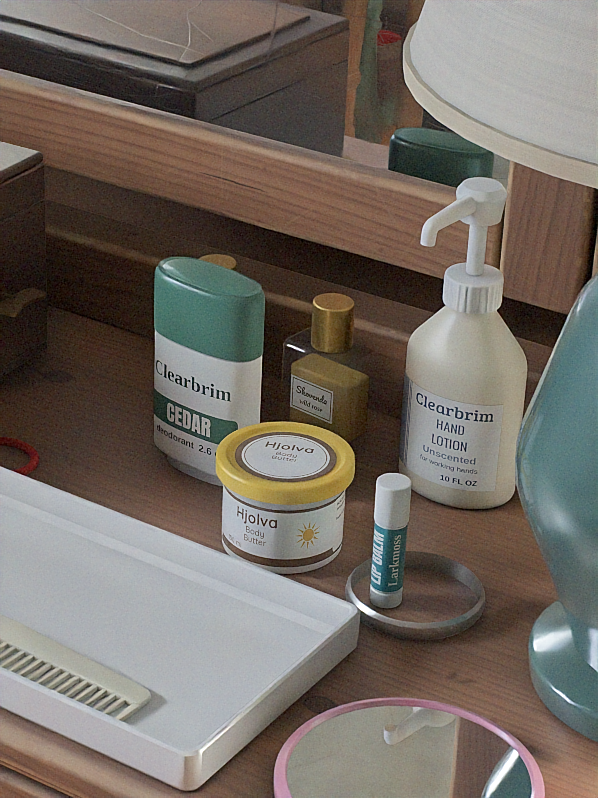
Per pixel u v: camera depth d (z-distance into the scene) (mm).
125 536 1015
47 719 886
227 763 876
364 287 1304
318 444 1026
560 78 707
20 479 1042
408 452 1080
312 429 1037
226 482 998
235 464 1005
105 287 1241
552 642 932
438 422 1054
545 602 998
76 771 873
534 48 714
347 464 1006
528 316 1246
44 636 941
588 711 893
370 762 864
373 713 895
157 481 1088
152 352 1224
